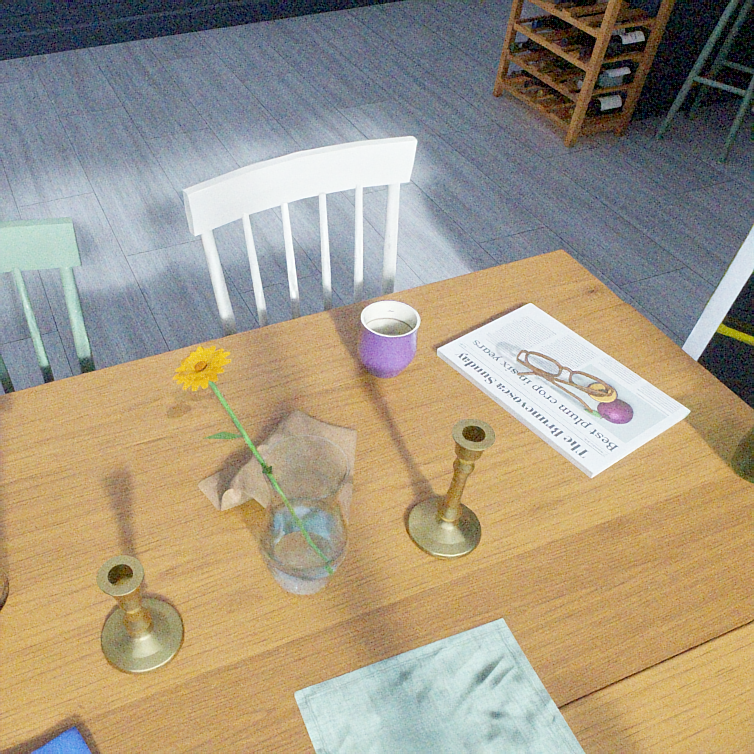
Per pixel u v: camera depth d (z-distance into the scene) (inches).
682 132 120.81
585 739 26.39
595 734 26.51
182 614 29.71
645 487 34.00
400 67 138.29
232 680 27.86
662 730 26.60
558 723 26.72
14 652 28.63
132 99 129.24
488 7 159.50
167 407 37.46
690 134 120.35
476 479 34.32
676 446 35.67
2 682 27.83
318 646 28.78
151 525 32.61
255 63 139.59
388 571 31.03
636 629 29.24
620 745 26.25
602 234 100.89
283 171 43.71
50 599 30.17
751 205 105.84
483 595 30.26
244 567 31.16
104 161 114.54
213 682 27.81
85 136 120.06
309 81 134.16
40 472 34.68
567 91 113.58
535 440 35.94
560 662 28.33
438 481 34.24
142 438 36.05
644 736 26.46
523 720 26.79
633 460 35.08
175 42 146.53
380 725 26.69
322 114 125.27
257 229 101.79
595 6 110.04
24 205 106.02
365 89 131.87
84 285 93.32
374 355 37.10
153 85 133.09
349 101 128.61
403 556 31.52
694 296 91.69
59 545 31.92
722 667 28.19
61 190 108.77
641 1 110.68
